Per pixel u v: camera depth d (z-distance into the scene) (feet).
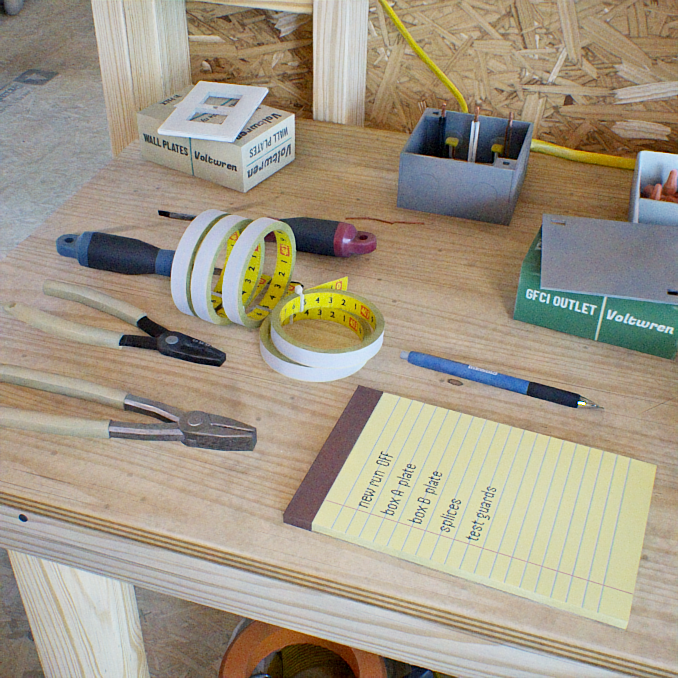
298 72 3.553
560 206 2.850
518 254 2.636
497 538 1.799
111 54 3.459
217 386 2.179
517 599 1.721
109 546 2.100
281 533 1.837
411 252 2.638
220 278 2.448
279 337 2.171
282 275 2.406
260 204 2.839
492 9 3.196
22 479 1.942
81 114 9.953
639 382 2.207
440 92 3.426
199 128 2.834
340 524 1.823
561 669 1.864
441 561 1.755
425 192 2.771
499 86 3.345
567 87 3.272
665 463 1.999
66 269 2.552
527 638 1.687
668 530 1.854
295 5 3.162
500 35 3.239
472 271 2.566
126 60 3.455
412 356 2.229
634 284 2.192
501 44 3.256
